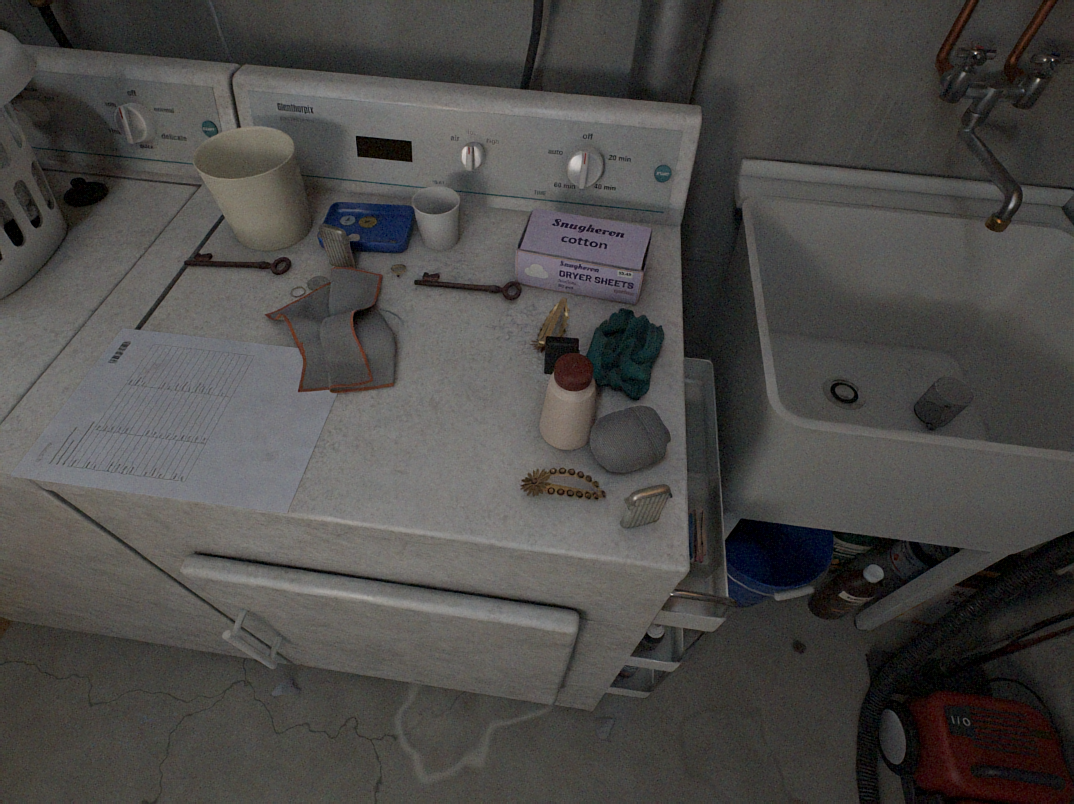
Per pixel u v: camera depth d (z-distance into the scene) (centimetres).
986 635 138.2
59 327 71.7
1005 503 82.8
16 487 62.2
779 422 75.6
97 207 86.4
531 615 68.6
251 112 85.6
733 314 103.0
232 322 73.1
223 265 78.7
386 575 70.0
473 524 57.4
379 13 95.7
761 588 124.5
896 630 140.8
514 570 62.5
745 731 127.0
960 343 118.9
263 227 78.0
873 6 85.6
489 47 97.5
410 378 68.3
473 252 82.3
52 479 59.2
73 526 70.2
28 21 104.8
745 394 89.7
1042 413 98.3
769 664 135.4
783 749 125.1
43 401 65.1
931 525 92.0
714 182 111.4
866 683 133.4
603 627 74.8
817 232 105.4
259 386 67.0
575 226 77.0
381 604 69.7
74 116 89.0
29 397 65.4
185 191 89.3
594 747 124.5
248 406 65.2
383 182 88.7
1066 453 71.2
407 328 73.1
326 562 69.2
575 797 119.1
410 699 129.3
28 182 73.2
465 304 76.0
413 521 57.4
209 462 60.8
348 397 66.4
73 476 59.4
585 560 56.3
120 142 90.3
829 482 84.9
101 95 86.7
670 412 66.2
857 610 143.5
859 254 107.6
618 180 84.4
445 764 122.0
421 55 100.1
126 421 63.7
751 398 85.9
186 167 91.3
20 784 118.2
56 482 59.0
